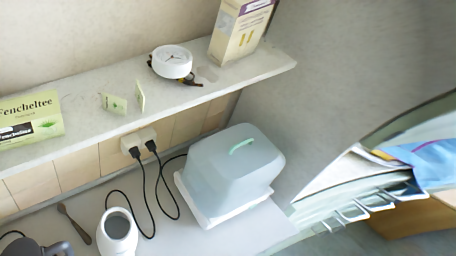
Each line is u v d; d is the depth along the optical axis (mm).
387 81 673
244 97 1092
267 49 762
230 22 632
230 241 943
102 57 706
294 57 842
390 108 687
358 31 682
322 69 774
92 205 1030
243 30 655
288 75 878
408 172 1154
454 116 663
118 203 1035
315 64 788
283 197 1044
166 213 1000
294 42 829
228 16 632
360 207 1334
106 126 580
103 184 1088
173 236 952
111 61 728
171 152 1180
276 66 711
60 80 681
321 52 764
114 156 1025
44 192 981
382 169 1130
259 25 678
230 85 663
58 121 533
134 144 947
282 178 1019
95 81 677
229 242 941
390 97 679
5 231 970
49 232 965
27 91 655
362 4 664
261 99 1011
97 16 623
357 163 1135
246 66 712
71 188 1041
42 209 1021
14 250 744
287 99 906
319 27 751
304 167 920
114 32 672
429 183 1216
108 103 589
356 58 700
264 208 1019
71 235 957
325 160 850
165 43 770
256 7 624
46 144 550
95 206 1027
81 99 635
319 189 1053
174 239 945
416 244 1848
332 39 731
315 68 791
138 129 979
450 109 637
